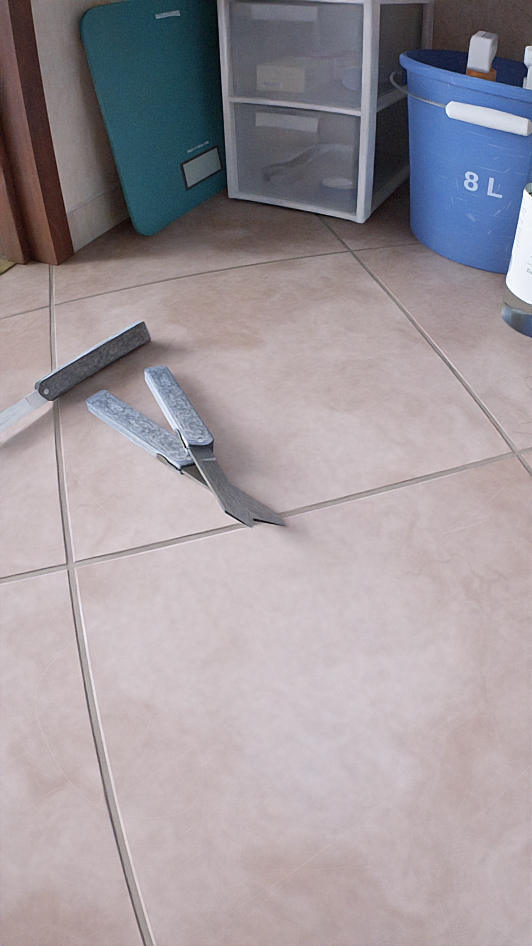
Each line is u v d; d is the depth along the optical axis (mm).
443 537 385
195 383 497
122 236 698
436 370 501
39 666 330
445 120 516
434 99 510
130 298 594
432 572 367
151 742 299
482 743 289
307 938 223
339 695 316
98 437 458
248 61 812
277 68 619
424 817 264
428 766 283
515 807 261
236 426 461
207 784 283
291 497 413
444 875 241
